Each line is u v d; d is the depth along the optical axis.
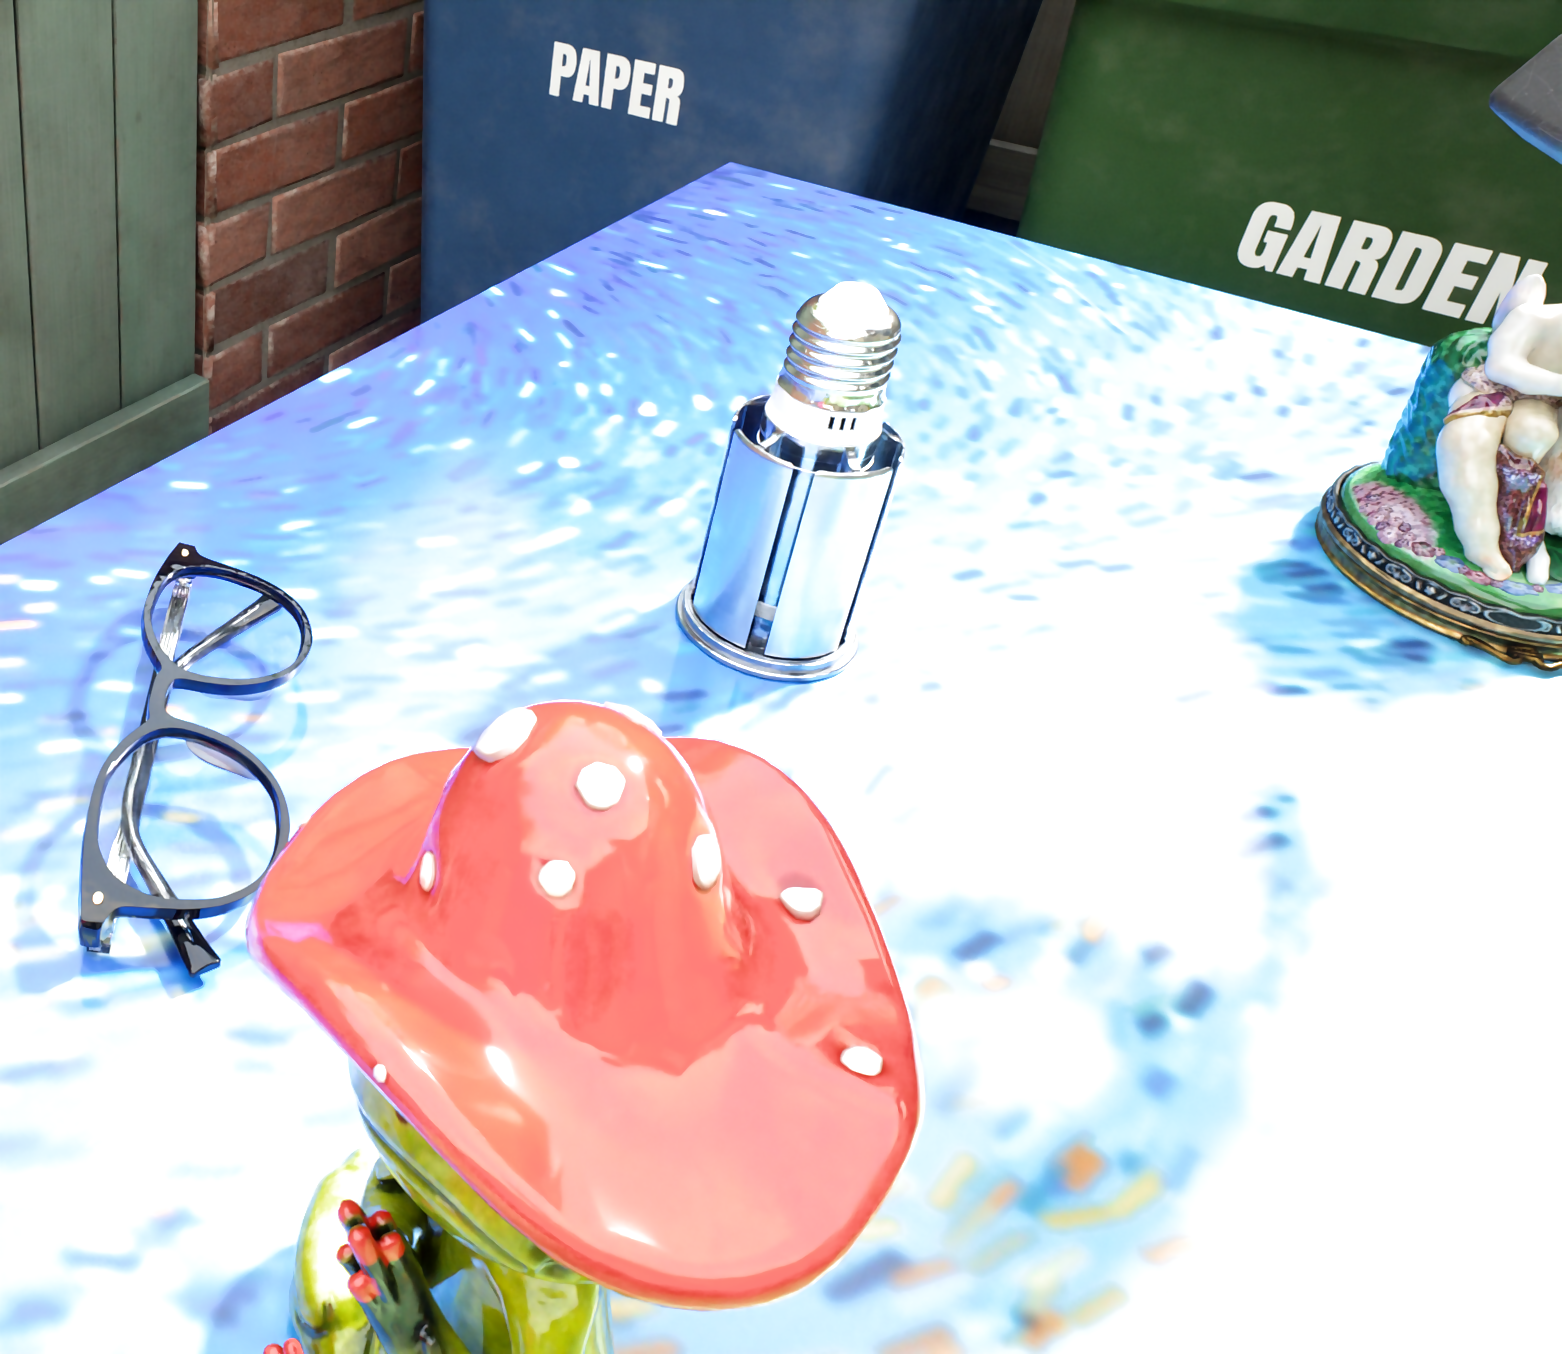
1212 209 0.949
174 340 1.445
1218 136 0.928
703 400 0.538
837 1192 0.147
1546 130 0.258
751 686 0.398
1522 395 0.414
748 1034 0.158
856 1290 0.256
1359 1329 0.252
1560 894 0.337
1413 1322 0.253
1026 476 0.494
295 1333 0.249
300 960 0.161
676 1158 0.150
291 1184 0.272
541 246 1.336
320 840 0.199
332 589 0.434
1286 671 0.406
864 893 0.175
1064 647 0.414
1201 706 0.393
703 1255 0.144
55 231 1.262
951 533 0.464
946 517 0.472
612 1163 0.149
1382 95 0.861
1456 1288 0.258
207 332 1.478
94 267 1.317
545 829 0.156
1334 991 0.313
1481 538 0.412
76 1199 0.269
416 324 1.798
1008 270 0.645
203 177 1.394
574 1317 0.183
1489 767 0.373
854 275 0.638
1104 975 0.316
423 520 0.467
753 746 0.377
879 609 0.428
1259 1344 0.249
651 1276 0.143
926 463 0.501
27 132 1.195
